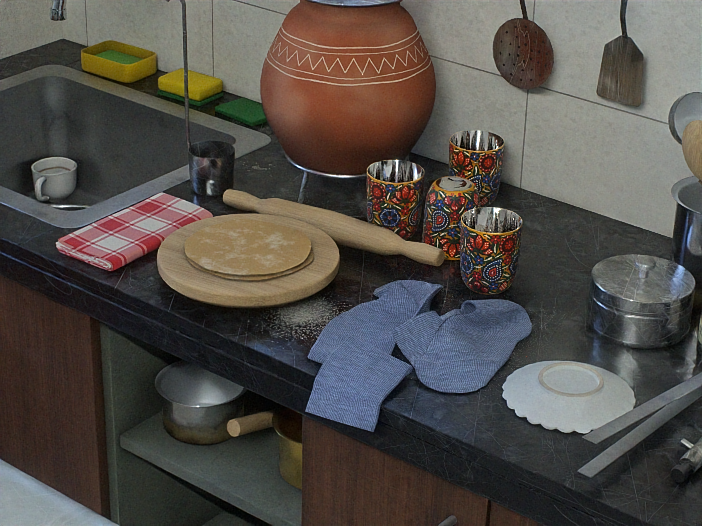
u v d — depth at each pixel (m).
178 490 2.349
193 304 1.976
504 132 2.290
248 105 2.544
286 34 2.161
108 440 2.206
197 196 2.257
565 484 1.652
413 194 2.101
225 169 2.242
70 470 2.257
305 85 2.127
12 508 0.289
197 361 1.955
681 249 1.979
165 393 2.225
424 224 2.108
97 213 2.195
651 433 1.741
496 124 2.294
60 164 2.710
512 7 2.206
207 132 2.487
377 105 2.125
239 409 2.191
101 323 2.122
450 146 2.215
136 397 2.206
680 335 1.912
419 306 1.976
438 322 1.882
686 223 1.959
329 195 2.270
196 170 2.241
